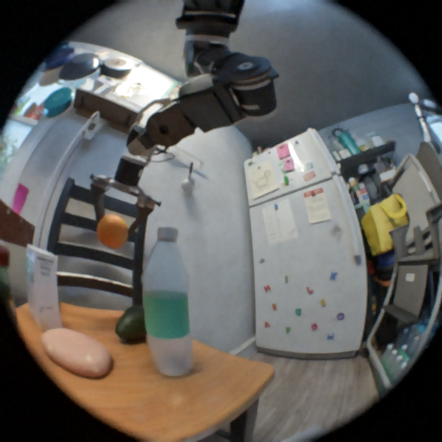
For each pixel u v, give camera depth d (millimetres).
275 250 874
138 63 524
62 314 89
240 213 1098
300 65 707
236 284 843
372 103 714
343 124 1231
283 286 762
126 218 467
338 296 512
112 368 53
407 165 257
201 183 855
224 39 118
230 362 126
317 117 1318
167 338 103
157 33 342
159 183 627
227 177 1099
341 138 1063
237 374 97
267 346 662
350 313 420
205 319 592
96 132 366
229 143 1314
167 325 110
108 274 352
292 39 428
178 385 67
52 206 218
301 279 700
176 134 173
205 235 769
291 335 599
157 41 436
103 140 414
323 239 675
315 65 643
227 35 111
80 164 326
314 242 709
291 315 658
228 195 1040
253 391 62
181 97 127
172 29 346
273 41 507
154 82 705
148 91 644
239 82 106
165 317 114
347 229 583
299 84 940
